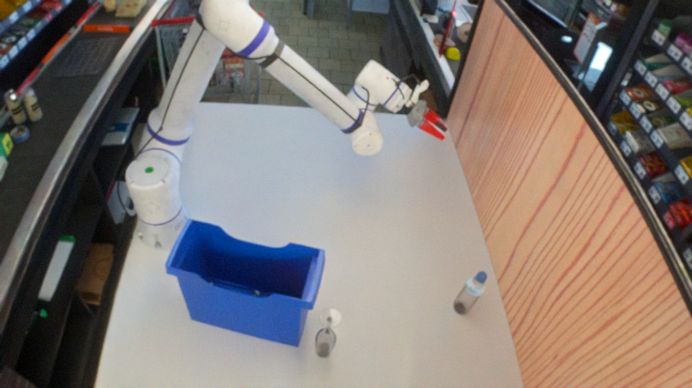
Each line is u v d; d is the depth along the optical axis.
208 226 1.144
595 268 0.951
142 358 1.131
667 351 0.672
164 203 1.277
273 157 1.769
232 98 3.342
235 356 1.188
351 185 1.717
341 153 1.839
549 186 1.188
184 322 1.234
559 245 1.120
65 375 1.637
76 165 1.610
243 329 1.210
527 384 1.199
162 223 1.329
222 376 1.140
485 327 1.354
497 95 1.542
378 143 1.328
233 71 2.614
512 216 1.407
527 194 1.314
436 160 1.891
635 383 0.746
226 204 1.569
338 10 4.768
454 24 2.756
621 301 0.839
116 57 2.117
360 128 1.305
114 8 2.565
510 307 1.372
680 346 0.642
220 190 1.611
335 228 1.560
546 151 1.208
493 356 1.284
